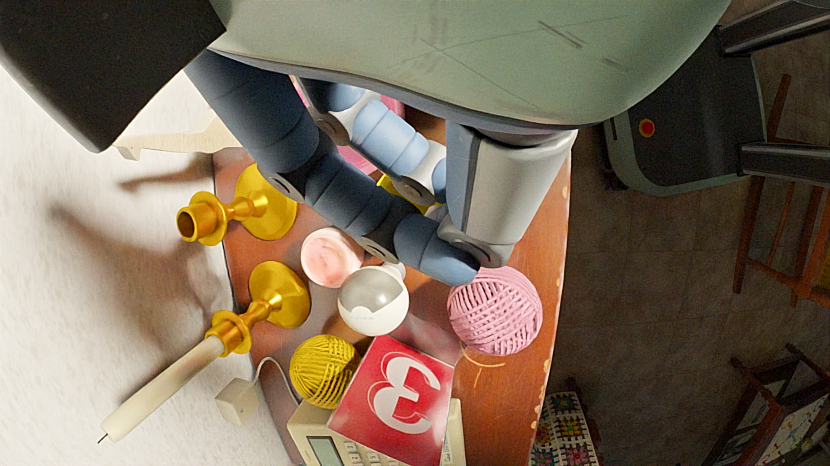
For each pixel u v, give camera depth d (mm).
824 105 699
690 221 952
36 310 126
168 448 235
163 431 237
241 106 56
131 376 216
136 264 244
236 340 264
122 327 217
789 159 451
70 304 162
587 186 990
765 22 393
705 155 671
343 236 301
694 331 1033
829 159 324
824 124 720
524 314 245
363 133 90
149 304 257
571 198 1007
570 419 897
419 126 302
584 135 956
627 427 1177
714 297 991
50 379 124
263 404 437
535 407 355
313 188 81
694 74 628
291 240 349
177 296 299
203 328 336
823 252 492
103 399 174
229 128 61
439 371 333
